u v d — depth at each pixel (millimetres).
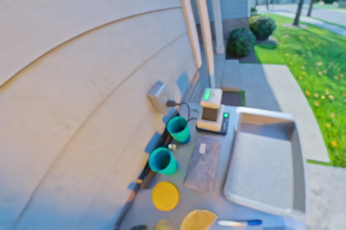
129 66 288
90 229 200
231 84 1720
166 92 396
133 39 283
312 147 728
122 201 310
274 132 345
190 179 303
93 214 217
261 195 238
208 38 709
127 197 330
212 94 366
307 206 137
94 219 216
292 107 1112
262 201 226
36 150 119
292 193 199
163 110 405
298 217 133
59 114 155
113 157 277
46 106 134
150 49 349
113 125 275
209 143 363
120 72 266
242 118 426
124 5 221
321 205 414
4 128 78
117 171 299
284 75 1533
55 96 147
